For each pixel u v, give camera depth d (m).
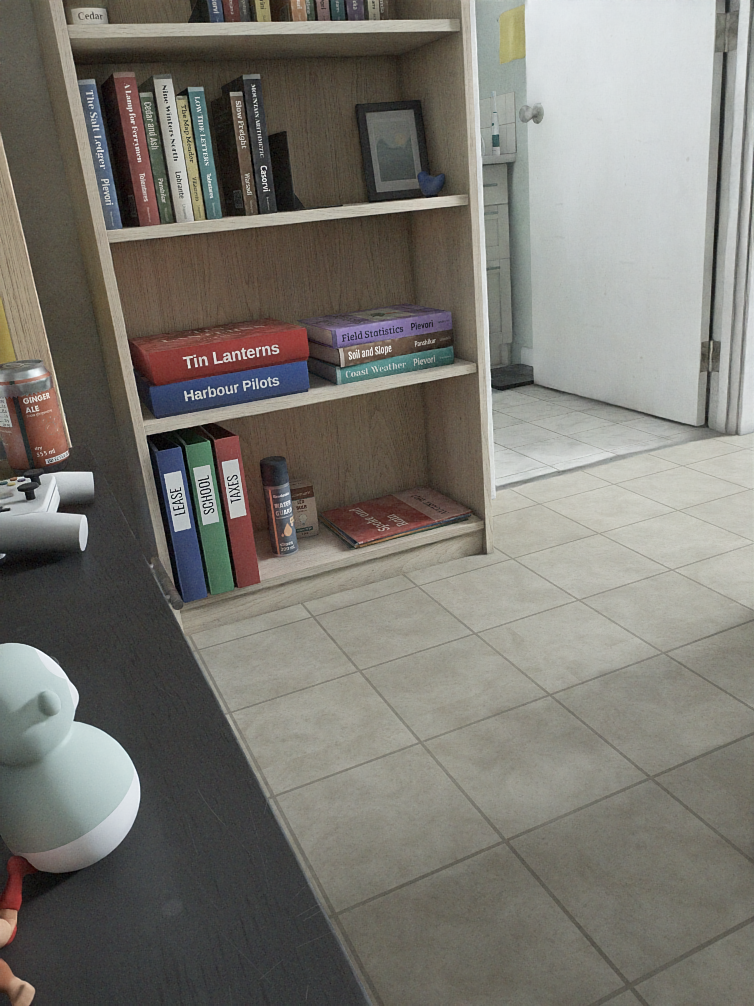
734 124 2.196
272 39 1.395
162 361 1.448
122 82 1.346
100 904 0.352
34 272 1.557
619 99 2.491
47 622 0.600
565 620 1.533
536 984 0.852
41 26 1.353
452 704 1.319
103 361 1.653
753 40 2.103
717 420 2.479
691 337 2.456
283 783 1.177
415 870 1.007
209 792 0.412
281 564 1.684
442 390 1.848
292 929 0.331
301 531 1.797
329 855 1.042
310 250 1.733
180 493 1.495
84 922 0.343
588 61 2.567
